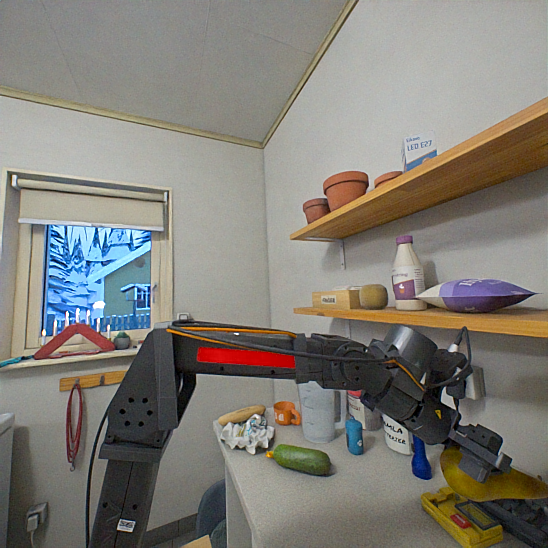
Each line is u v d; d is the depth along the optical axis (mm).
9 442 1071
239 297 1670
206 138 1709
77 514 1226
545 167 479
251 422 731
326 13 1024
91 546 253
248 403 1612
